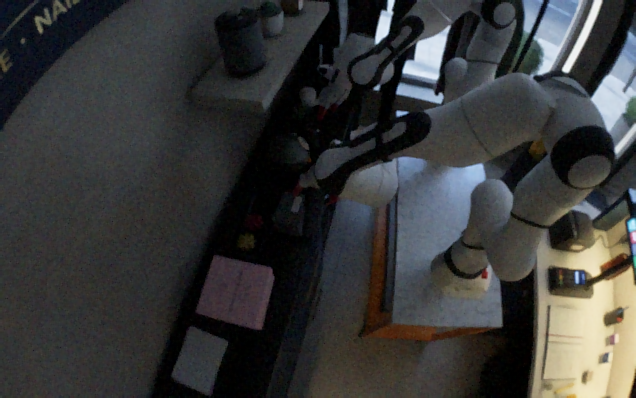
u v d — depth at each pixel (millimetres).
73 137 343
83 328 393
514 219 506
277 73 652
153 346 638
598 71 1308
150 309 621
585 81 1406
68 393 310
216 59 695
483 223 602
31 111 248
